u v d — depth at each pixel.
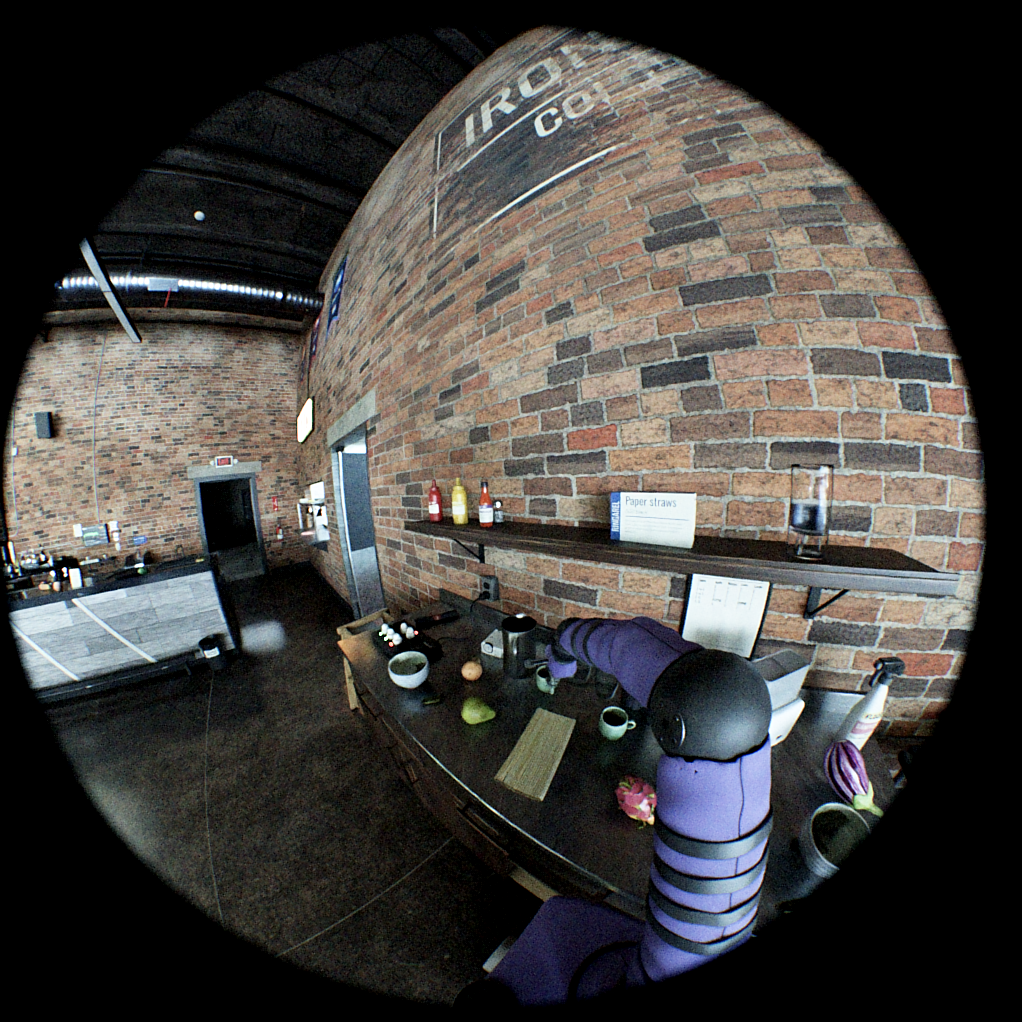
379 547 1.915
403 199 1.255
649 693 0.170
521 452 0.930
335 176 1.358
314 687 1.633
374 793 0.883
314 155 1.030
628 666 0.209
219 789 0.594
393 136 1.072
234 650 1.816
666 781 0.115
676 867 0.068
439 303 1.114
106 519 1.784
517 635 0.732
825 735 0.239
